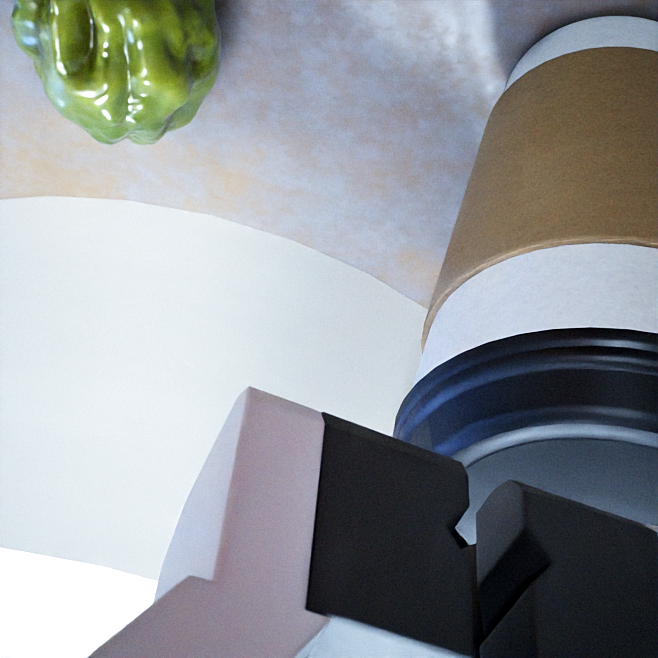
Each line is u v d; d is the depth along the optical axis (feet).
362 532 0.224
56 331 0.928
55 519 0.826
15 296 0.954
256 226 1.015
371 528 0.226
